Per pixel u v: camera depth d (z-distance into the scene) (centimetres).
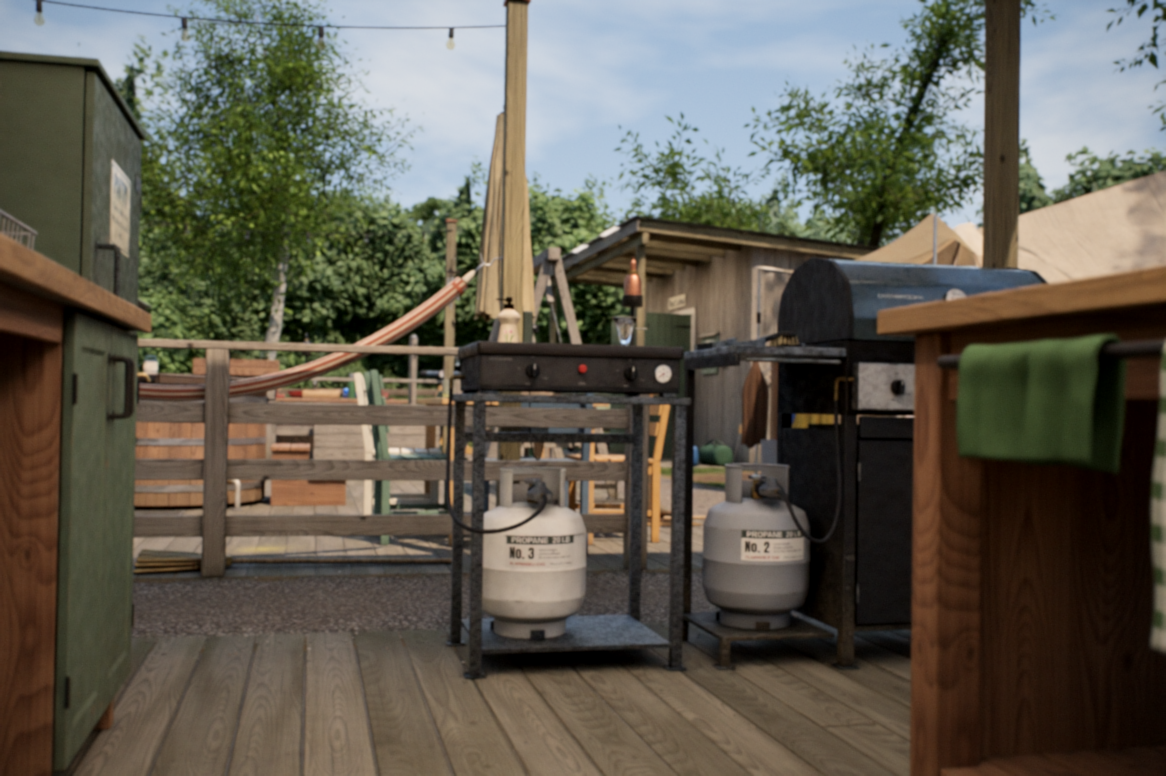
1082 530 168.6
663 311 1752.5
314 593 426.6
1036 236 910.5
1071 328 133.7
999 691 165.1
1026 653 166.2
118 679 236.4
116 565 233.6
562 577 312.2
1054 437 120.2
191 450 738.8
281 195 1939.8
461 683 292.4
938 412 158.9
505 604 310.8
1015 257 401.0
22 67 256.4
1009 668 165.5
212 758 227.5
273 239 2096.9
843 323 319.7
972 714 159.3
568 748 238.3
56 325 181.4
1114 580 169.7
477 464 299.3
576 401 304.7
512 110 505.2
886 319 165.8
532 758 231.1
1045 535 167.1
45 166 257.3
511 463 492.7
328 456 1053.1
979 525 159.9
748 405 968.4
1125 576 170.2
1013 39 401.8
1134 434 170.8
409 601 412.8
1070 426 117.4
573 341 876.0
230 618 374.8
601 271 1737.2
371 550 552.7
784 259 1411.7
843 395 319.0
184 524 461.3
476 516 299.1
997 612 165.1
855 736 250.8
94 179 262.2
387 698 276.3
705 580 331.3
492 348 301.1
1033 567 166.6
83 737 200.2
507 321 336.2
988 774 156.0
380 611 392.1
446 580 463.5
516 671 306.4
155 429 731.1
